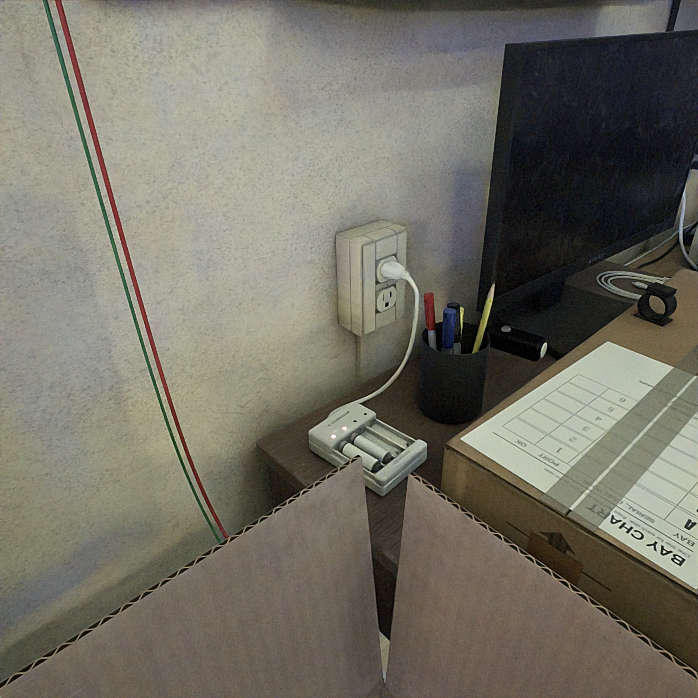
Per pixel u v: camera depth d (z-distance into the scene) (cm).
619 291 97.1
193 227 52.2
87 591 59.8
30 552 53.4
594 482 48.3
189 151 49.2
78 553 57.2
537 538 48.3
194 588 22.4
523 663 24.5
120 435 55.3
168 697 23.3
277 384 67.4
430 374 65.0
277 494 69.2
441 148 71.5
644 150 77.8
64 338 47.9
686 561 41.2
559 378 62.0
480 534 24.1
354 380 77.3
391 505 56.3
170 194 49.5
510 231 64.8
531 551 49.4
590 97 64.5
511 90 55.7
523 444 52.7
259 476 71.5
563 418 55.9
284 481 66.0
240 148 52.4
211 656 24.3
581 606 21.1
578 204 72.2
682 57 74.3
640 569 41.6
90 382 51.0
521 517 48.9
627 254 128.4
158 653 22.2
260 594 25.2
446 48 65.5
